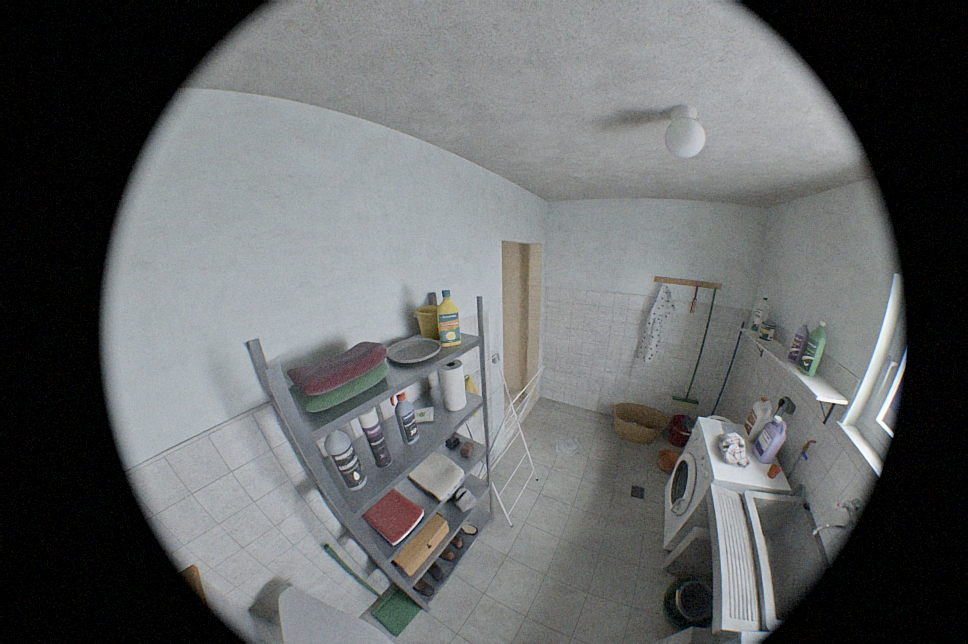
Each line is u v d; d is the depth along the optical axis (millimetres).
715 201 1595
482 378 1121
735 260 1662
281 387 393
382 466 745
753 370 1530
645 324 2161
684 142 581
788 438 910
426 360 846
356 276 816
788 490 700
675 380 2240
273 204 514
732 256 1668
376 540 749
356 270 811
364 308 868
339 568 767
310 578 628
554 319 2773
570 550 1325
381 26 290
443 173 1093
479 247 1477
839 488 415
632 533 1374
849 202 492
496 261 1685
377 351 663
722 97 428
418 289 1100
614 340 2479
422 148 944
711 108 502
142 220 210
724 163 875
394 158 838
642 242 2065
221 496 406
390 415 1035
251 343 519
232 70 224
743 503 761
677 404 2241
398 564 839
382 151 783
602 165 1251
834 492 435
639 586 1002
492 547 1376
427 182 1020
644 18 256
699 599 760
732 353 1865
